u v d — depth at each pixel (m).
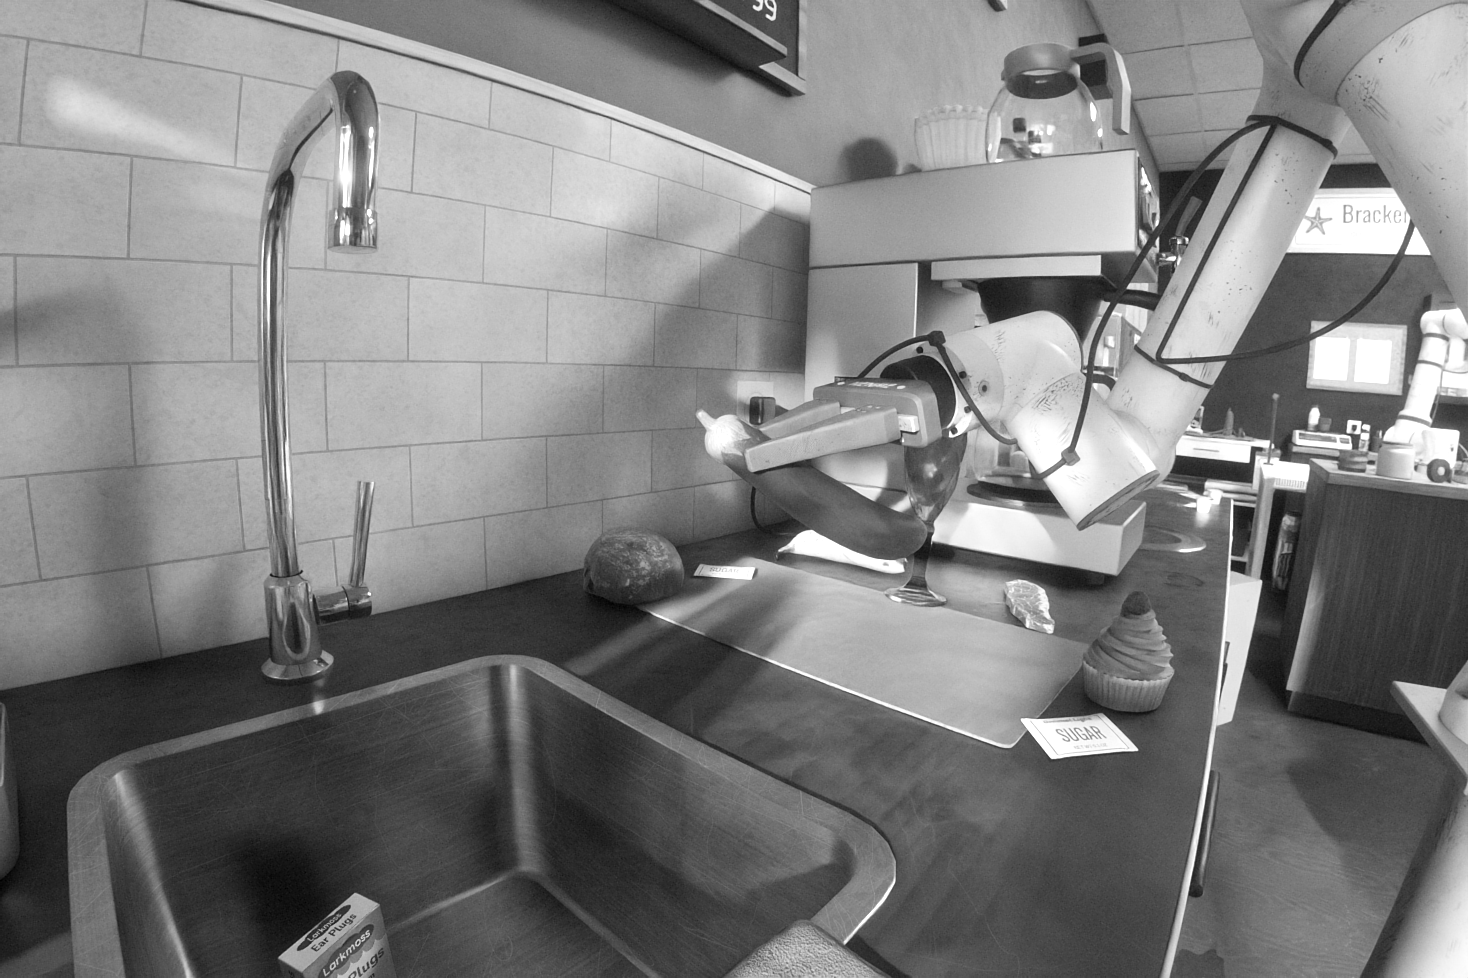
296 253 0.474
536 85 0.604
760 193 0.883
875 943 0.231
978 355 0.489
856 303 0.875
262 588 0.486
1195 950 1.082
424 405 0.577
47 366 0.354
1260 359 3.939
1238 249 0.444
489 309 0.613
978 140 1.032
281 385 0.404
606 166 0.688
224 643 0.465
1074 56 0.708
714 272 0.836
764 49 0.777
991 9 1.507
